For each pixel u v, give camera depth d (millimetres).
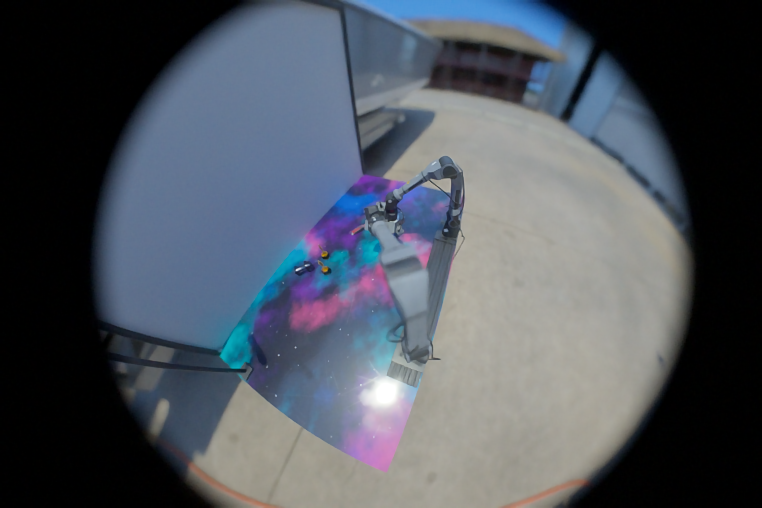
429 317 655
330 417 486
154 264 310
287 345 624
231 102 358
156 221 293
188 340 442
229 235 540
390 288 319
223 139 395
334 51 581
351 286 780
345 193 1208
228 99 345
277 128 558
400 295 314
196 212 401
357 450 428
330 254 887
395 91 2042
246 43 282
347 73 731
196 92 254
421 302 324
